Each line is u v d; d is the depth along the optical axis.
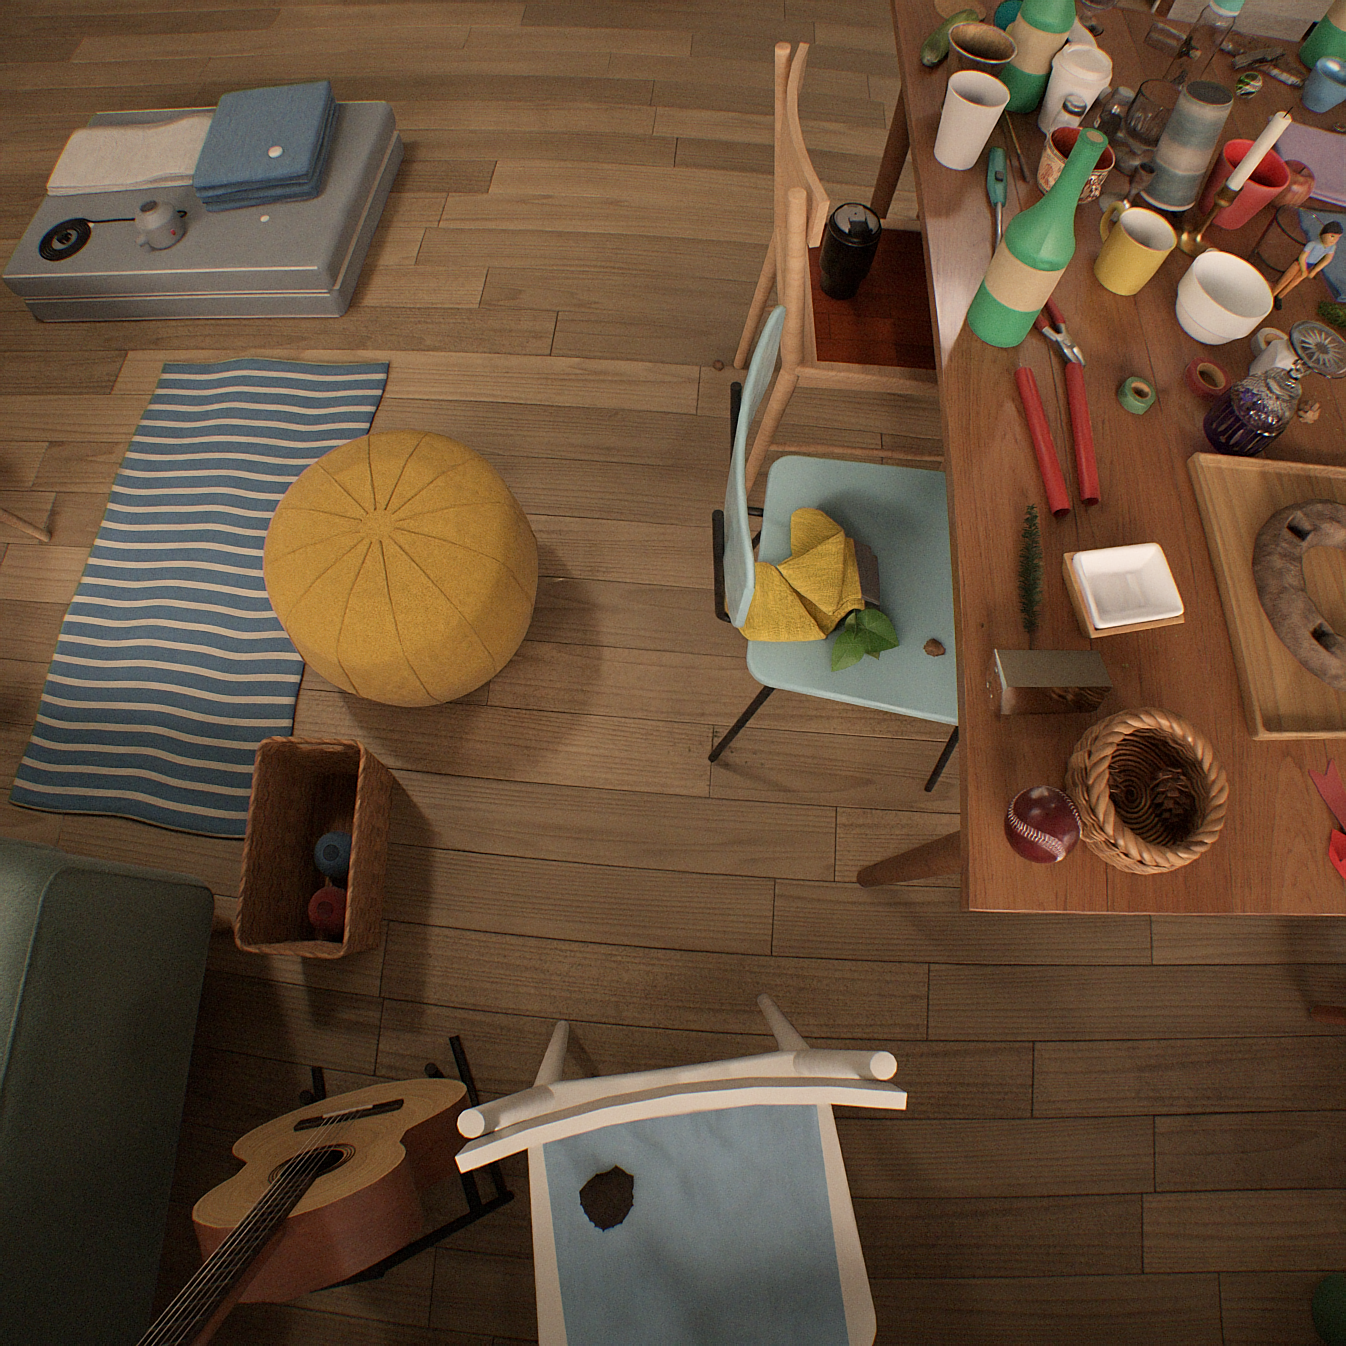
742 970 1.423
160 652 1.589
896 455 1.545
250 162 1.718
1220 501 0.908
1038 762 0.804
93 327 1.887
